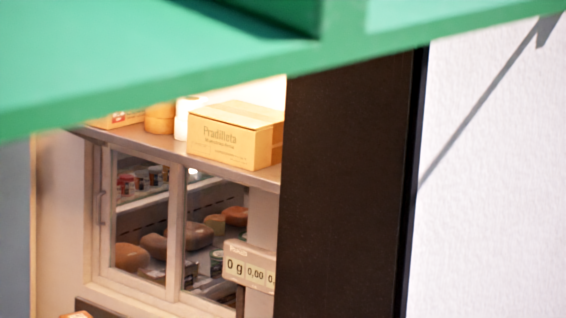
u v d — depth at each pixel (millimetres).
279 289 2858
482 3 471
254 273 3638
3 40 344
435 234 2760
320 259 2768
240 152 3478
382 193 2633
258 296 3859
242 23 396
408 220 2622
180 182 4058
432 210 2727
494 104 2841
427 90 2604
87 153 4235
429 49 2540
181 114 3688
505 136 2915
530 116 2992
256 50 373
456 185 2786
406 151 2584
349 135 2657
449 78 2662
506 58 2838
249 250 3637
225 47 371
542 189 3129
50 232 4405
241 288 3696
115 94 326
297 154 2753
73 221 4319
